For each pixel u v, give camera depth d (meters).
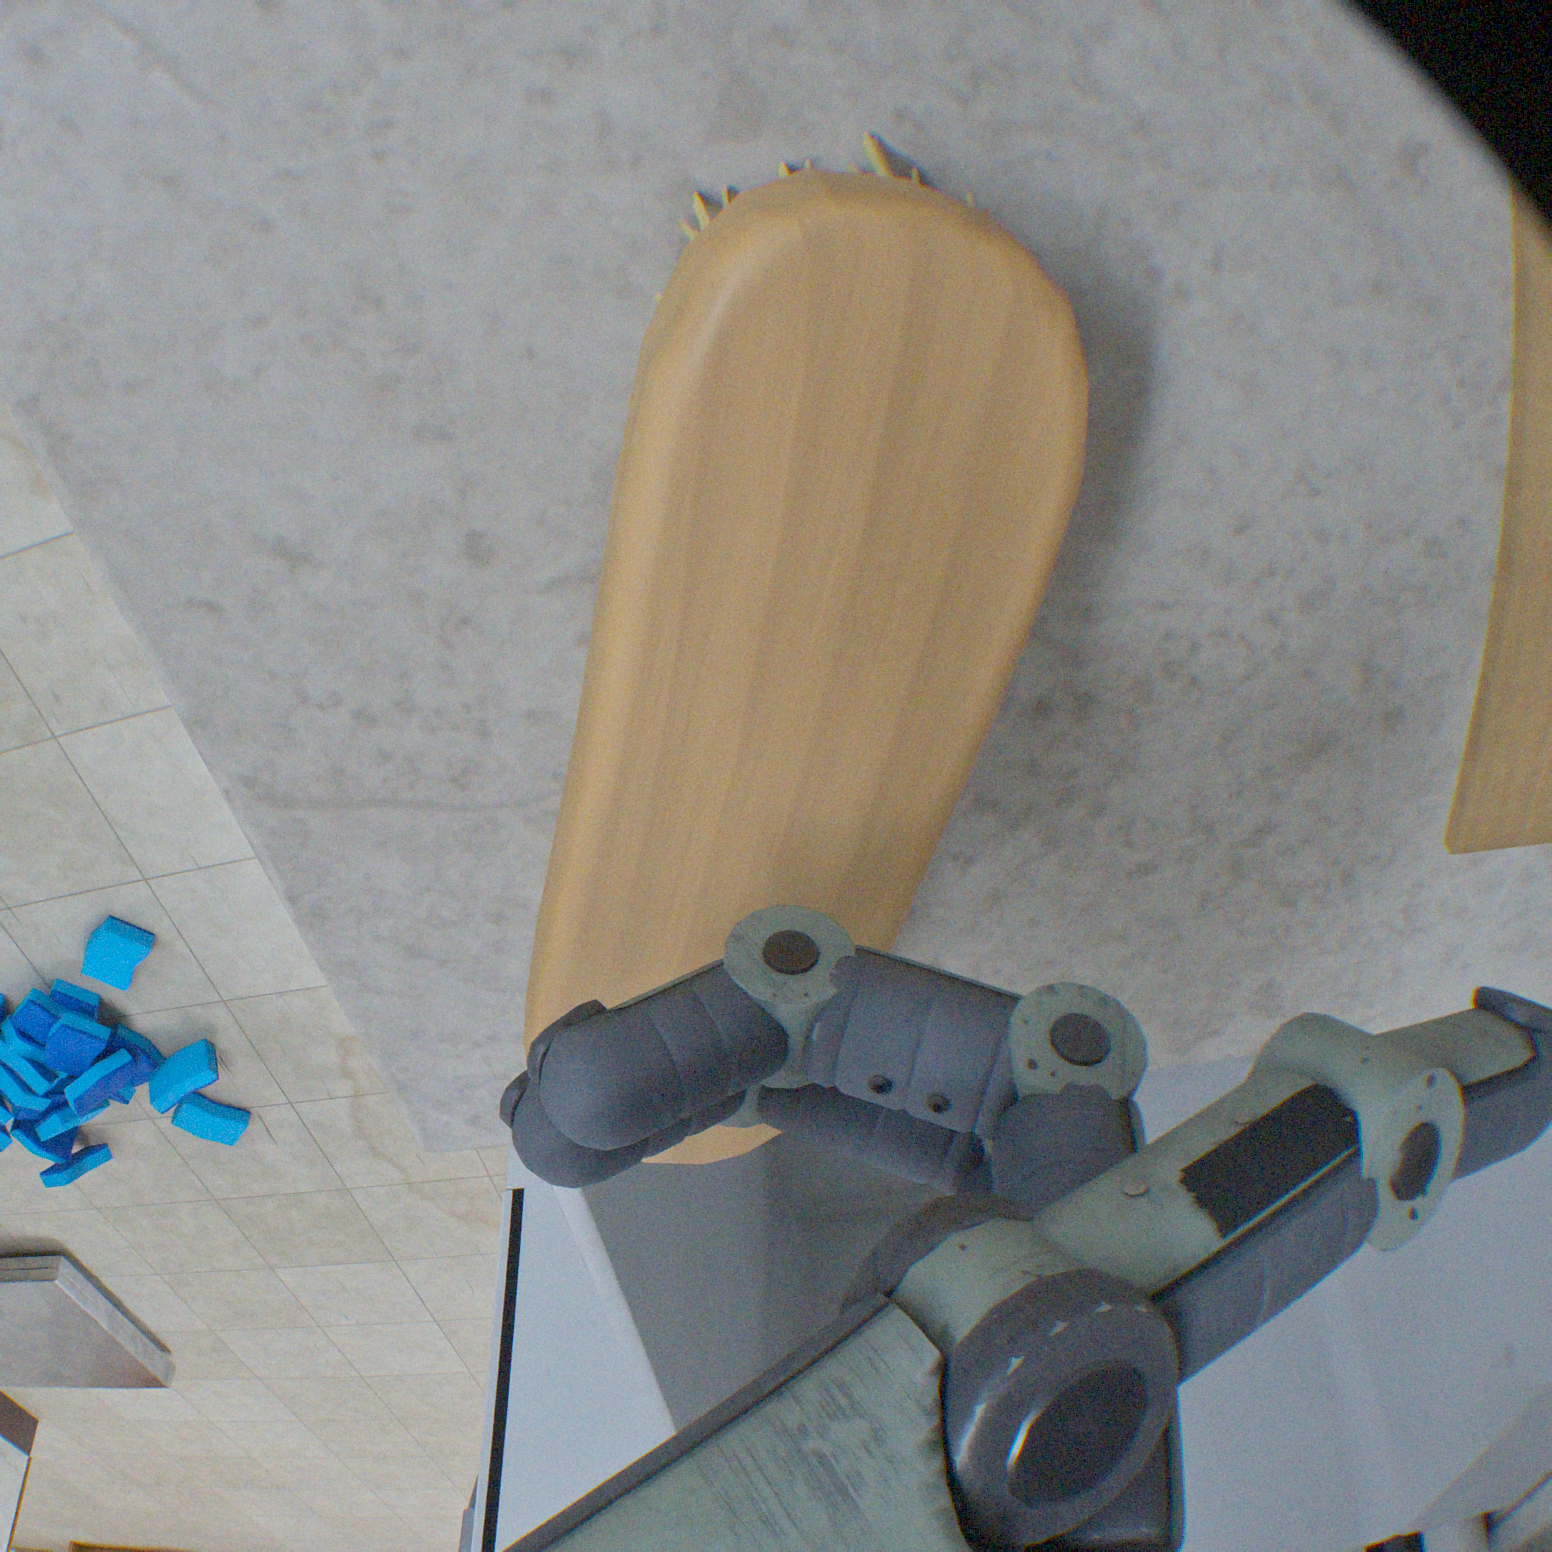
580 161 0.133
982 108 0.114
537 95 0.126
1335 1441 0.652
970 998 0.123
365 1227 2.126
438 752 0.215
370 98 0.129
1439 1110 0.080
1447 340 0.114
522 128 0.130
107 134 0.134
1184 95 0.103
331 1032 1.735
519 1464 0.983
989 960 0.235
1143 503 0.154
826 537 0.126
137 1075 1.820
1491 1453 0.483
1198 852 0.204
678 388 0.116
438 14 0.118
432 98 0.128
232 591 0.194
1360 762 0.179
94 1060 1.745
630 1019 0.130
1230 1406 0.701
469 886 0.239
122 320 0.158
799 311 0.106
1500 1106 0.083
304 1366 2.603
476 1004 0.265
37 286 0.153
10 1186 2.173
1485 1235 0.487
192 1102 1.865
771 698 0.144
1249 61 0.094
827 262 0.101
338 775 0.222
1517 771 0.164
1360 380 0.126
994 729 0.193
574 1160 0.142
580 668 0.198
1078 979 0.235
